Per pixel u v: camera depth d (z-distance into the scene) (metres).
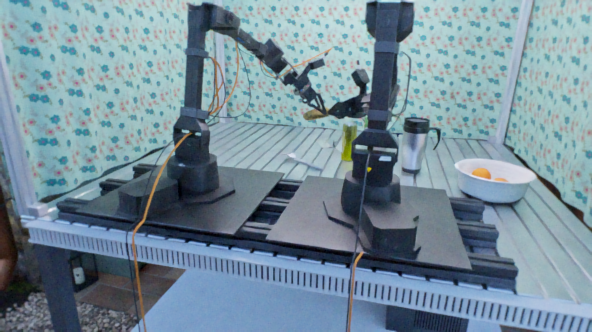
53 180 1.026
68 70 1.036
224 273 0.778
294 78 1.171
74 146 1.081
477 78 1.643
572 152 1.087
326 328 1.407
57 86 0.996
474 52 1.611
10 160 0.867
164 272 2.111
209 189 0.929
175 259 0.798
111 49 1.182
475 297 0.663
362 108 1.112
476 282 0.696
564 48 1.189
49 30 0.959
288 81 1.175
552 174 1.208
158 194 0.825
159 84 1.436
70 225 0.878
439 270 0.707
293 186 1.035
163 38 1.418
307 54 1.770
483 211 0.933
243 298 1.558
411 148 1.224
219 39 1.808
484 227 0.826
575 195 1.031
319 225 0.799
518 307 0.648
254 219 0.946
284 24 1.762
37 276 1.965
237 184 1.009
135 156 1.331
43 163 1.000
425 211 0.875
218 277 1.689
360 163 0.829
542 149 1.270
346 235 0.761
